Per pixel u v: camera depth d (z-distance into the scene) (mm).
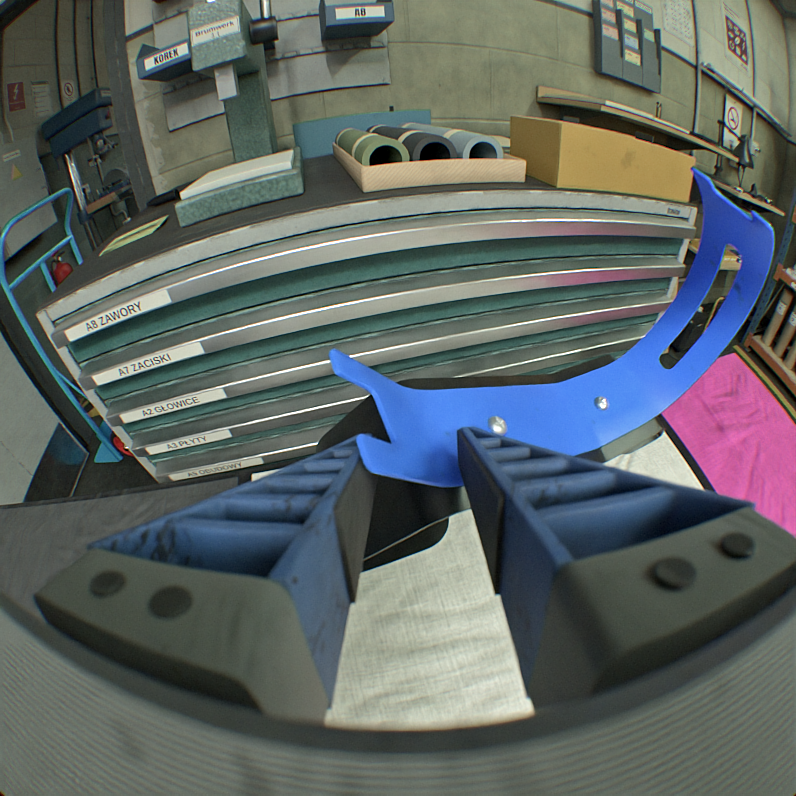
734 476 332
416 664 252
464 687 233
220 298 363
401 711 221
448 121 844
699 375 127
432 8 567
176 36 447
